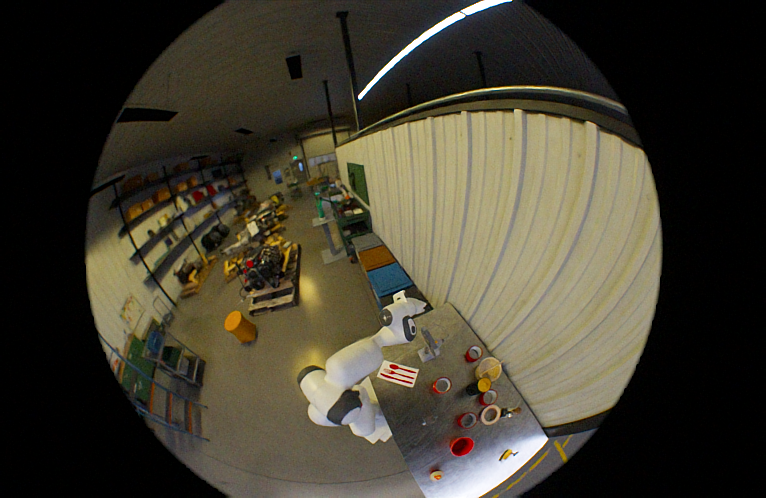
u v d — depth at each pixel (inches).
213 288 108.84
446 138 26.17
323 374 14.20
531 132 10.56
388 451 26.27
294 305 89.57
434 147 30.25
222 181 247.80
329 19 25.93
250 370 53.31
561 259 11.45
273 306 84.88
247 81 63.98
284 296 90.60
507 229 19.99
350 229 117.31
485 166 20.68
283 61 59.85
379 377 28.27
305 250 141.75
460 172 26.78
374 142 61.47
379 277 68.84
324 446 27.79
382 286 64.46
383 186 68.49
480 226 26.51
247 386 45.35
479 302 30.50
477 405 18.07
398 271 70.27
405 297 27.94
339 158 166.68
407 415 20.27
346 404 10.56
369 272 72.75
